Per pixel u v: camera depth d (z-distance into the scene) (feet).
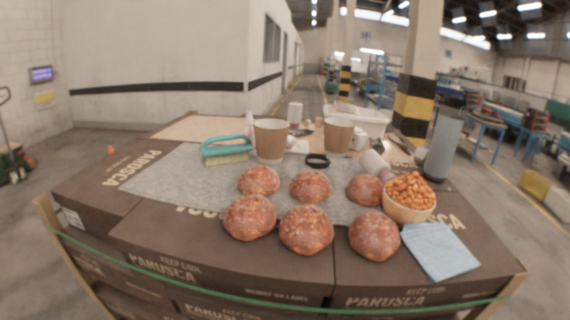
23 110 8.314
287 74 26.435
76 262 1.516
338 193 1.672
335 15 34.553
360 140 2.501
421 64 5.734
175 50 9.886
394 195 1.339
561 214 5.273
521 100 16.398
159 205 1.450
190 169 1.939
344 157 2.392
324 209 1.522
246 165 2.075
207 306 1.241
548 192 6.022
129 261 1.230
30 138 9.060
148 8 9.050
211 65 10.032
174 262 1.090
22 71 7.728
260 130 1.952
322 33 65.847
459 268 0.963
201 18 9.124
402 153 2.602
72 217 1.492
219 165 2.044
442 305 1.035
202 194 1.604
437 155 1.856
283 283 1.023
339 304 1.084
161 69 10.365
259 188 1.591
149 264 1.188
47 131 10.326
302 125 3.405
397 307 1.061
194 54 9.888
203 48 9.726
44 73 9.265
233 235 1.225
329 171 1.998
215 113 11.002
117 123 11.830
